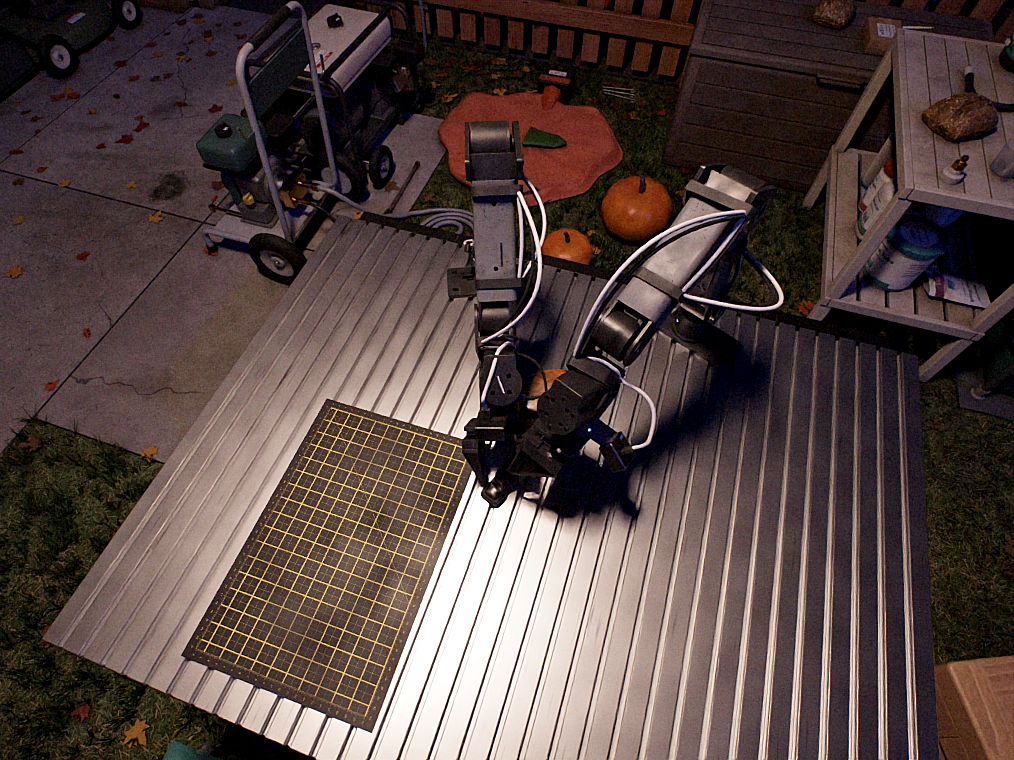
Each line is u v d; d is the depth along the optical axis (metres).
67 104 3.034
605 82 3.100
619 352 0.719
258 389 1.070
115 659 0.817
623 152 2.793
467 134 0.795
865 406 1.027
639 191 2.342
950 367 2.117
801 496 0.938
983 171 1.553
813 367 1.086
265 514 0.927
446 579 0.873
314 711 0.781
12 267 2.410
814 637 0.826
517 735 0.765
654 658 0.813
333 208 2.592
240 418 1.025
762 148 2.515
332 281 1.195
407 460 0.975
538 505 0.946
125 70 3.202
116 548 0.902
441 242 1.254
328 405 1.034
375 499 0.939
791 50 2.229
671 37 2.838
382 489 0.948
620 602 0.853
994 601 1.682
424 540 0.902
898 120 1.706
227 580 0.872
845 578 0.869
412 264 1.226
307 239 2.488
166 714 1.545
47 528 1.820
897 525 0.912
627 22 2.847
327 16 2.474
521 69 3.163
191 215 2.574
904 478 0.959
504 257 0.820
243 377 1.076
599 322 0.724
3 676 1.597
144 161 2.778
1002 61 1.809
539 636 0.829
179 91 3.090
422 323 1.134
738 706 0.787
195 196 2.641
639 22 2.830
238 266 2.407
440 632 0.833
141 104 3.029
